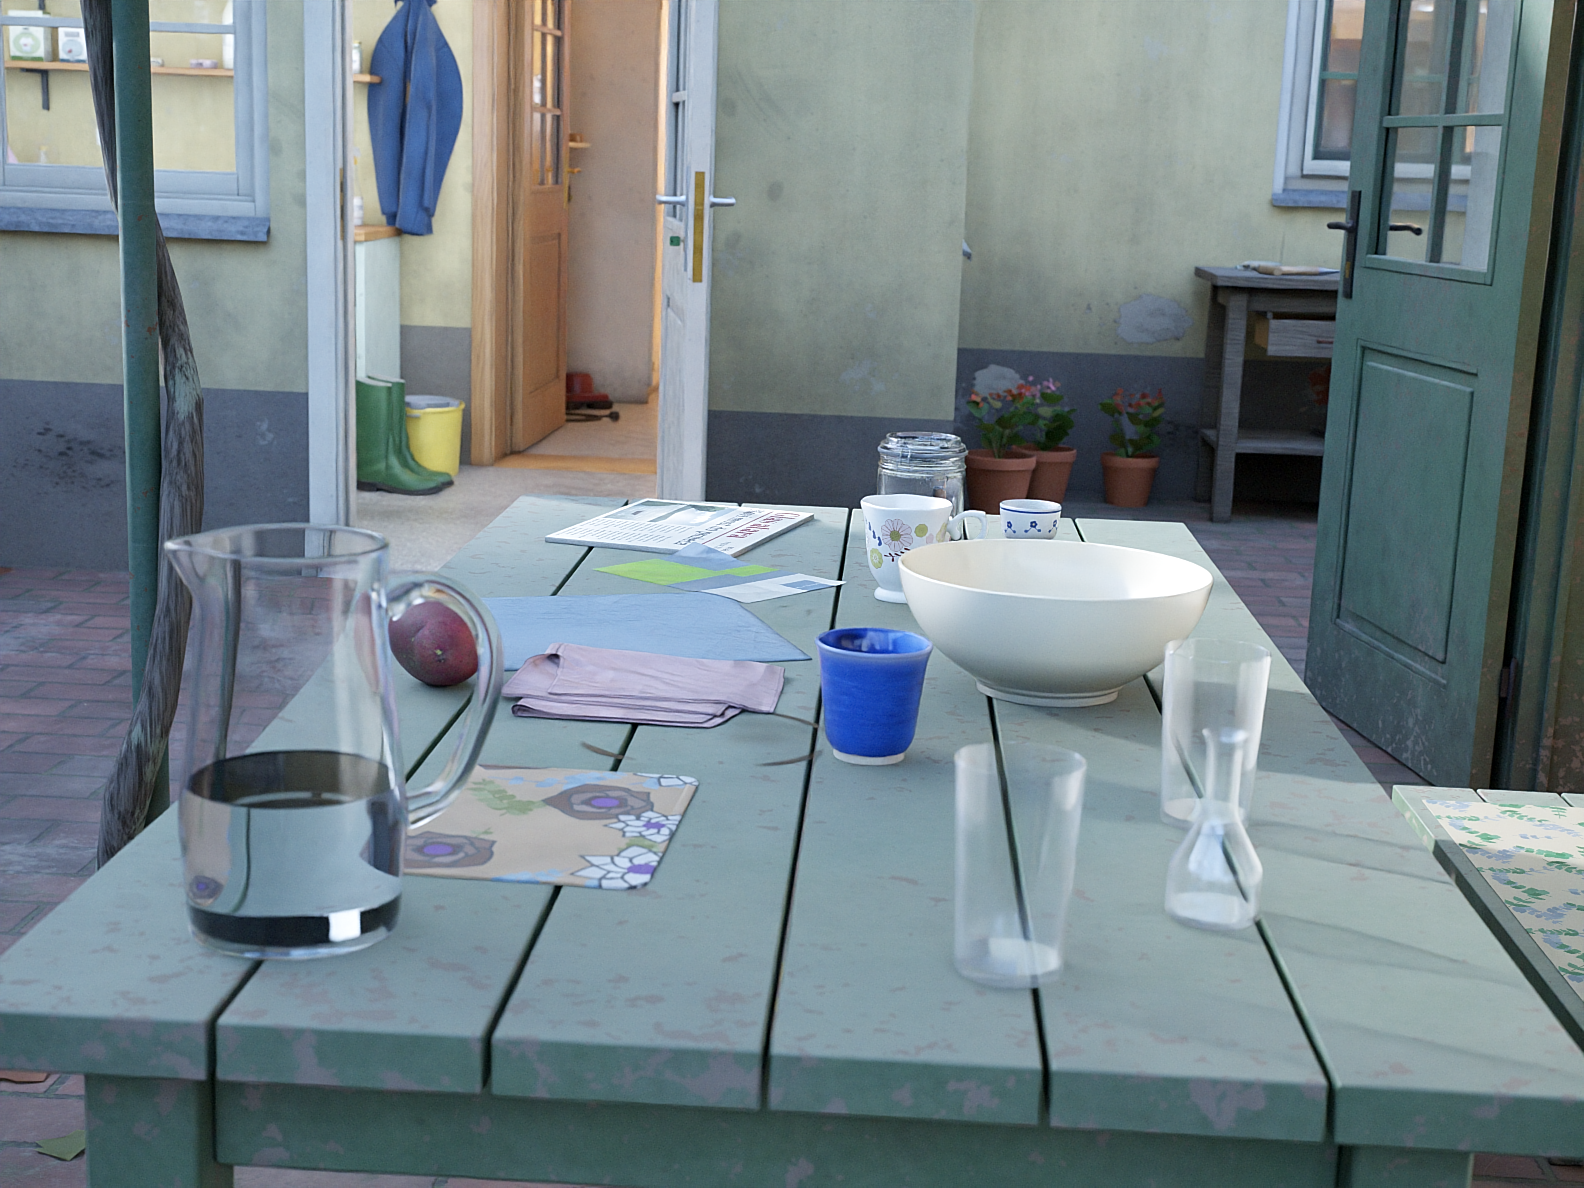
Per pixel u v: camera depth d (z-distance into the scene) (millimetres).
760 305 5525
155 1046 1037
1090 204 7532
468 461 7836
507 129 7801
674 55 5248
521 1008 1060
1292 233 7517
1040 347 7643
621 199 9699
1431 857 1347
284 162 5515
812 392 5564
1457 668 4061
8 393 5676
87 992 1062
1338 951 1180
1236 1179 1097
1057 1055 1029
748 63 5403
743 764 1493
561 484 7482
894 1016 1068
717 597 2034
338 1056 1033
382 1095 1112
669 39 5241
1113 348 7630
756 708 1630
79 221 5549
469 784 1418
